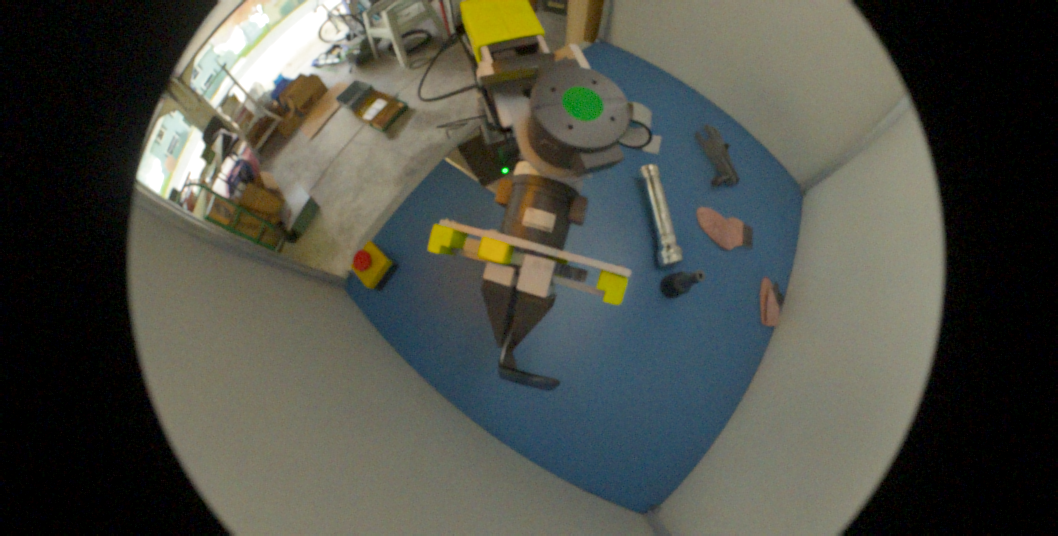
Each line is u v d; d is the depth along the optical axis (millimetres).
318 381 211
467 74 1814
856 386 134
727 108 592
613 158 136
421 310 481
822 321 298
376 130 1698
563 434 425
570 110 128
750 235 504
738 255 500
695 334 463
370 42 1739
